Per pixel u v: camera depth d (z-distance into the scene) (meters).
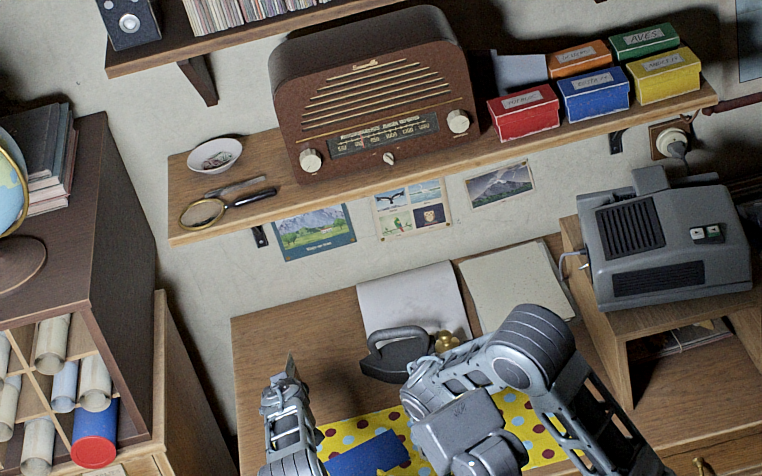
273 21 2.020
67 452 2.047
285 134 2.146
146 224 2.489
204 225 2.180
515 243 2.673
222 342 2.731
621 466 1.609
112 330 1.976
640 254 2.060
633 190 2.276
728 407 2.158
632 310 2.127
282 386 1.982
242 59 2.332
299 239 2.591
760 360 2.179
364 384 2.418
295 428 1.853
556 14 2.366
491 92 2.322
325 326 2.590
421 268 2.666
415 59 2.095
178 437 2.205
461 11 2.335
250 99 2.384
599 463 1.591
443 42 2.083
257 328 2.636
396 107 2.145
